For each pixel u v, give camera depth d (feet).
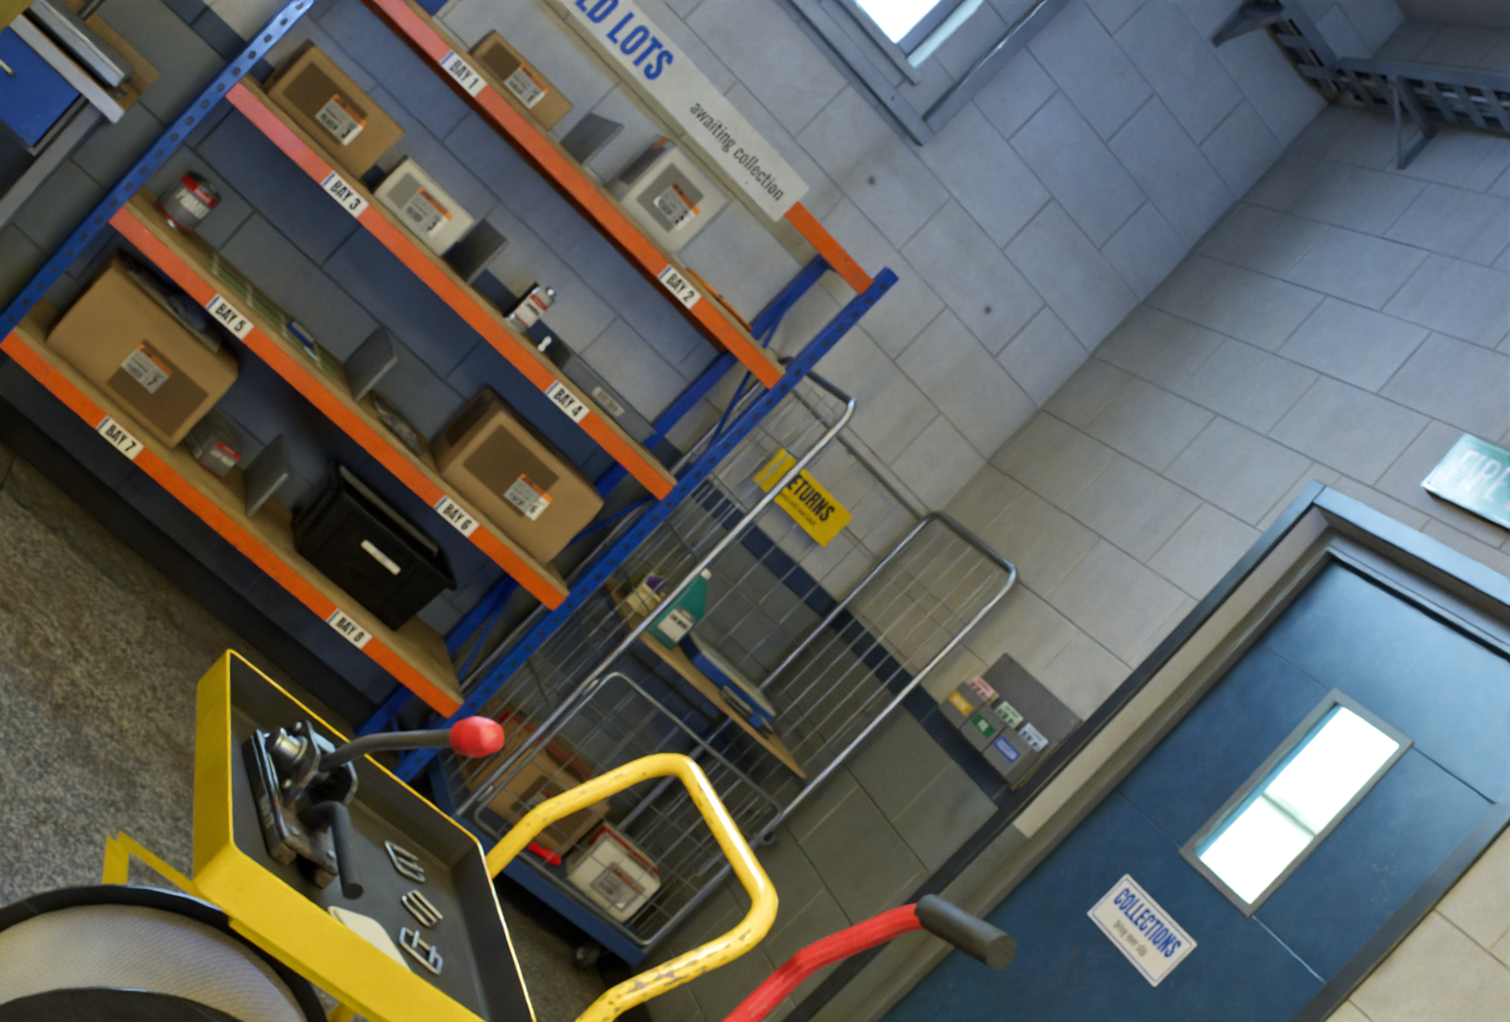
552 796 13.998
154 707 11.409
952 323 15.290
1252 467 12.881
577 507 13.408
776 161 12.821
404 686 14.677
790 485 14.944
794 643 15.834
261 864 4.353
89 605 11.939
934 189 14.846
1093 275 15.545
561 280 14.164
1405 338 12.521
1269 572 12.110
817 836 13.696
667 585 15.292
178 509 13.820
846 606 15.485
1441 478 11.041
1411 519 11.183
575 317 14.297
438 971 4.675
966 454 15.739
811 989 12.398
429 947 4.776
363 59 13.139
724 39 13.913
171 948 4.708
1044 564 14.041
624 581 13.831
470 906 5.244
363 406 12.766
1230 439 13.329
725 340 13.143
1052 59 14.777
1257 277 14.608
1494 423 11.176
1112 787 12.051
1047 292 15.465
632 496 14.936
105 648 11.533
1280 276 14.355
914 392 15.393
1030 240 15.256
